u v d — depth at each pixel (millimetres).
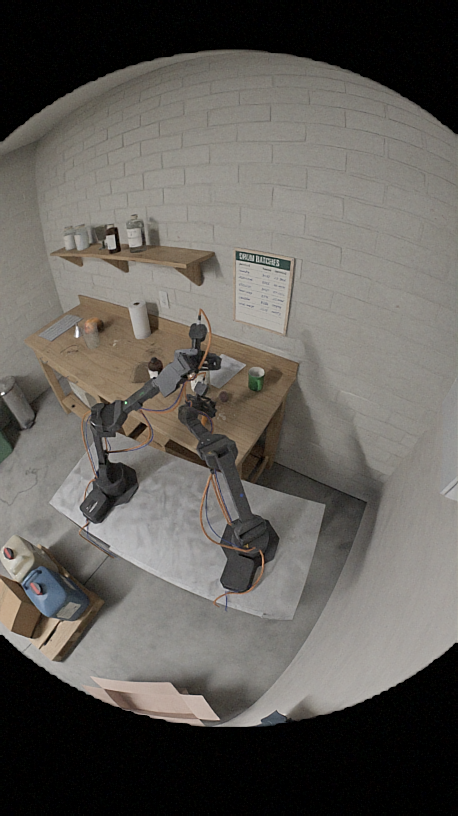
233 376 1464
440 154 452
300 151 760
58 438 2196
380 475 1565
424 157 513
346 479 1762
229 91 646
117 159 1116
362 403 1338
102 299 2005
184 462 1170
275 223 1020
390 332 1045
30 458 2012
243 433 1195
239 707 711
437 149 443
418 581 556
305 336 1295
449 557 474
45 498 1757
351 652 579
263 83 561
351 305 1074
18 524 1545
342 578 1336
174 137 915
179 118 827
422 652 244
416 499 941
